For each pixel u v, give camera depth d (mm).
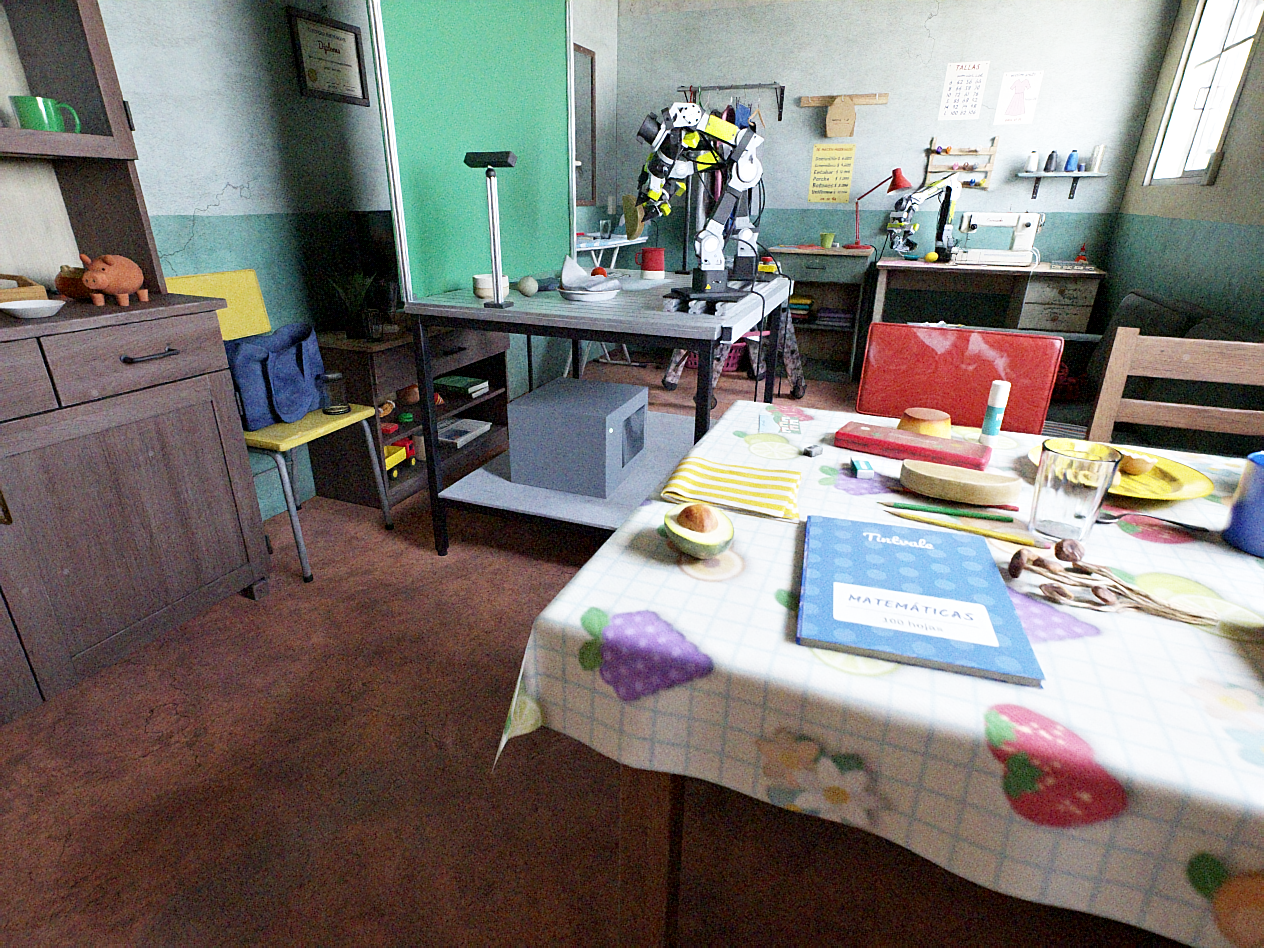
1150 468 918
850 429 1031
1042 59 3709
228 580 1848
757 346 4272
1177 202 2965
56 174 1714
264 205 2261
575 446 2092
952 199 3929
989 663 543
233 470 1808
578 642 602
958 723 497
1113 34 3576
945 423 1041
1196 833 456
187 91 1985
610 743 614
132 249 1710
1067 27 3630
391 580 2092
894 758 519
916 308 4349
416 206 1916
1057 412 2367
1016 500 858
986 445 1045
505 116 2260
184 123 1990
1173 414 1310
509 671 1706
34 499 1408
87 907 1152
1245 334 1784
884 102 4018
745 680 549
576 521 1988
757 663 553
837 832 1294
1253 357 1248
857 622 591
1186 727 497
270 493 2459
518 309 1825
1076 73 3679
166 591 1698
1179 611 622
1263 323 2093
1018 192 3946
